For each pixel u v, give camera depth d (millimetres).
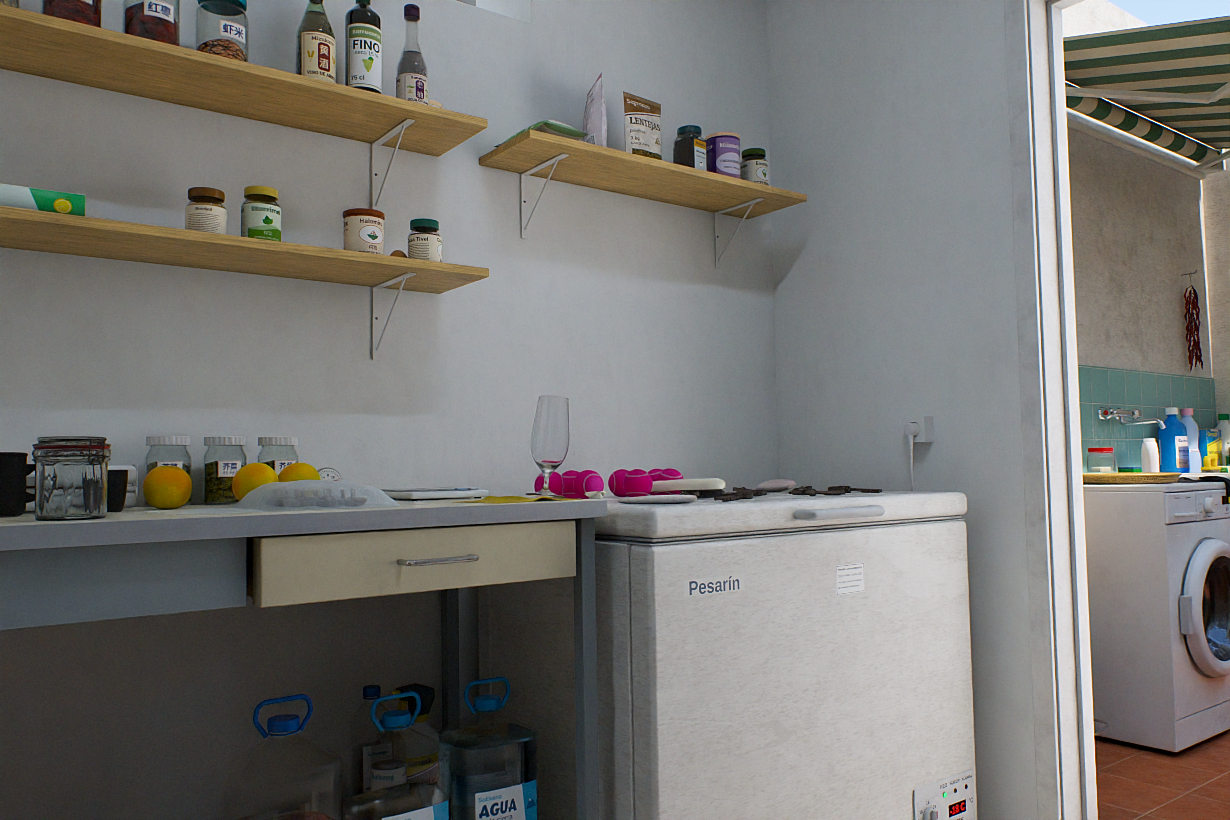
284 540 1351
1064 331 2207
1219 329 4702
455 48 2231
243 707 1865
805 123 2754
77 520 1227
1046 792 2129
